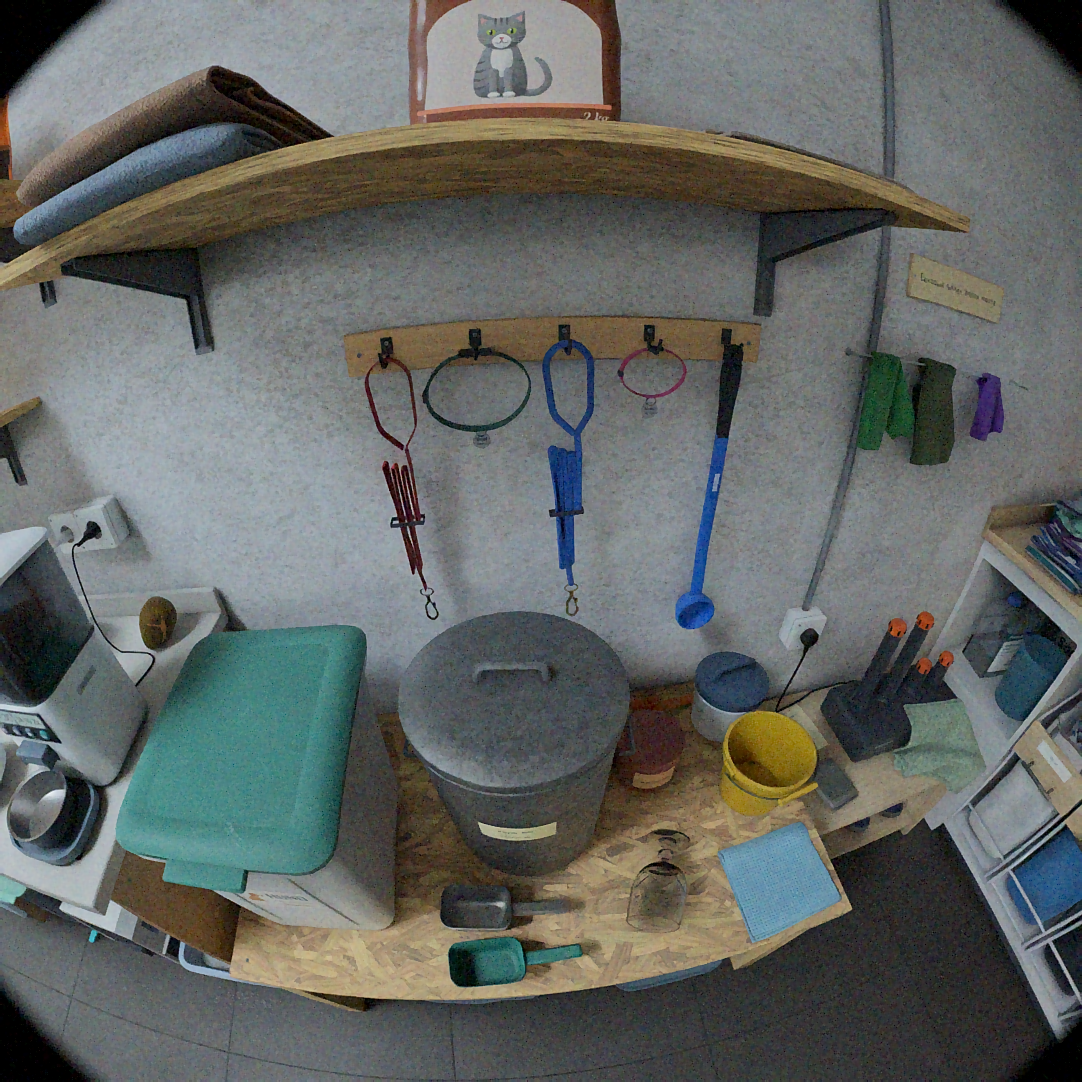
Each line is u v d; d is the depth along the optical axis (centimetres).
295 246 51.9
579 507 73.1
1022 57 33.9
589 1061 71.6
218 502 69.5
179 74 32.9
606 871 70.4
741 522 85.3
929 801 103.7
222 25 30.4
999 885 80.3
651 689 105.5
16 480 57.1
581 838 67.6
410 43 28.1
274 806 42.2
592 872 70.3
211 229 39.9
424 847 73.8
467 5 25.7
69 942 67.9
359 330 59.9
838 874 106.8
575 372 67.5
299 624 84.8
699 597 85.9
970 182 51.6
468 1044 75.0
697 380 70.1
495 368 65.7
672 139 28.3
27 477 58.3
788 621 99.1
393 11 35.5
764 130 49.4
